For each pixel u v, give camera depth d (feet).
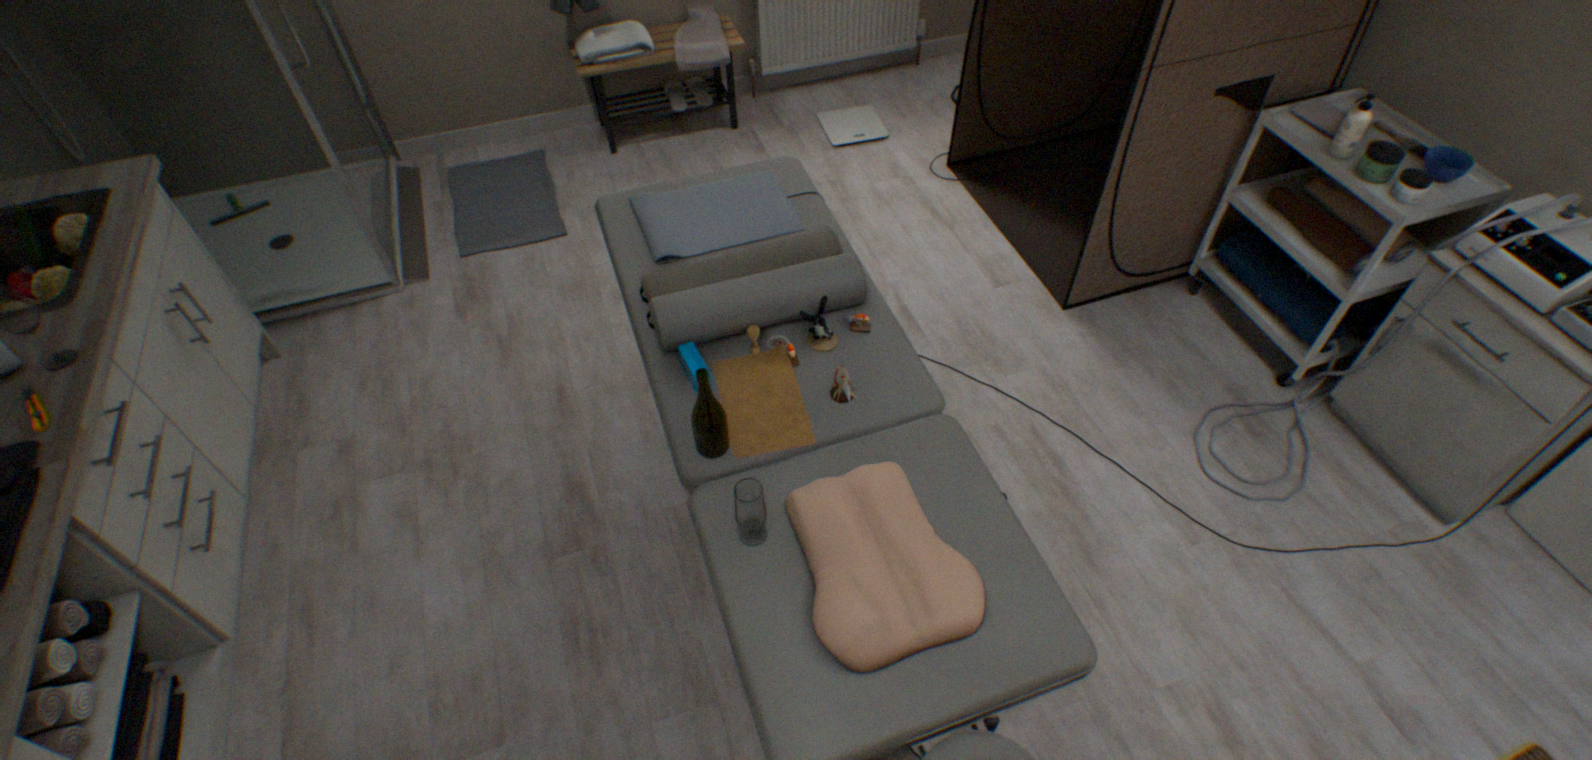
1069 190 12.650
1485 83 8.405
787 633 5.763
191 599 7.147
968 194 12.632
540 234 12.076
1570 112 7.773
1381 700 7.601
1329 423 9.693
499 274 11.553
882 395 7.158
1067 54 12.272
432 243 12.008
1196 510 8.942
